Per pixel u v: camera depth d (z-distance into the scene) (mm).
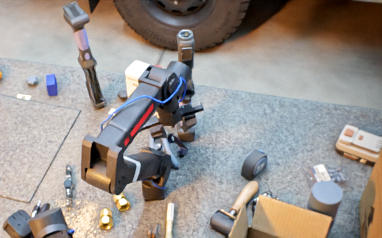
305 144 1476
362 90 2732
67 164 1505
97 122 1607
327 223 1103
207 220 1339
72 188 1435
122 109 1111
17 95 1722
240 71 2913
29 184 1462
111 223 1334
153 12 2943
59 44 3224
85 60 1498
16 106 1679
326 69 2862
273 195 1372
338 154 1442
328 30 3082
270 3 3311
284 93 2768
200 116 1585
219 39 2896
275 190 1382
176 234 1320
